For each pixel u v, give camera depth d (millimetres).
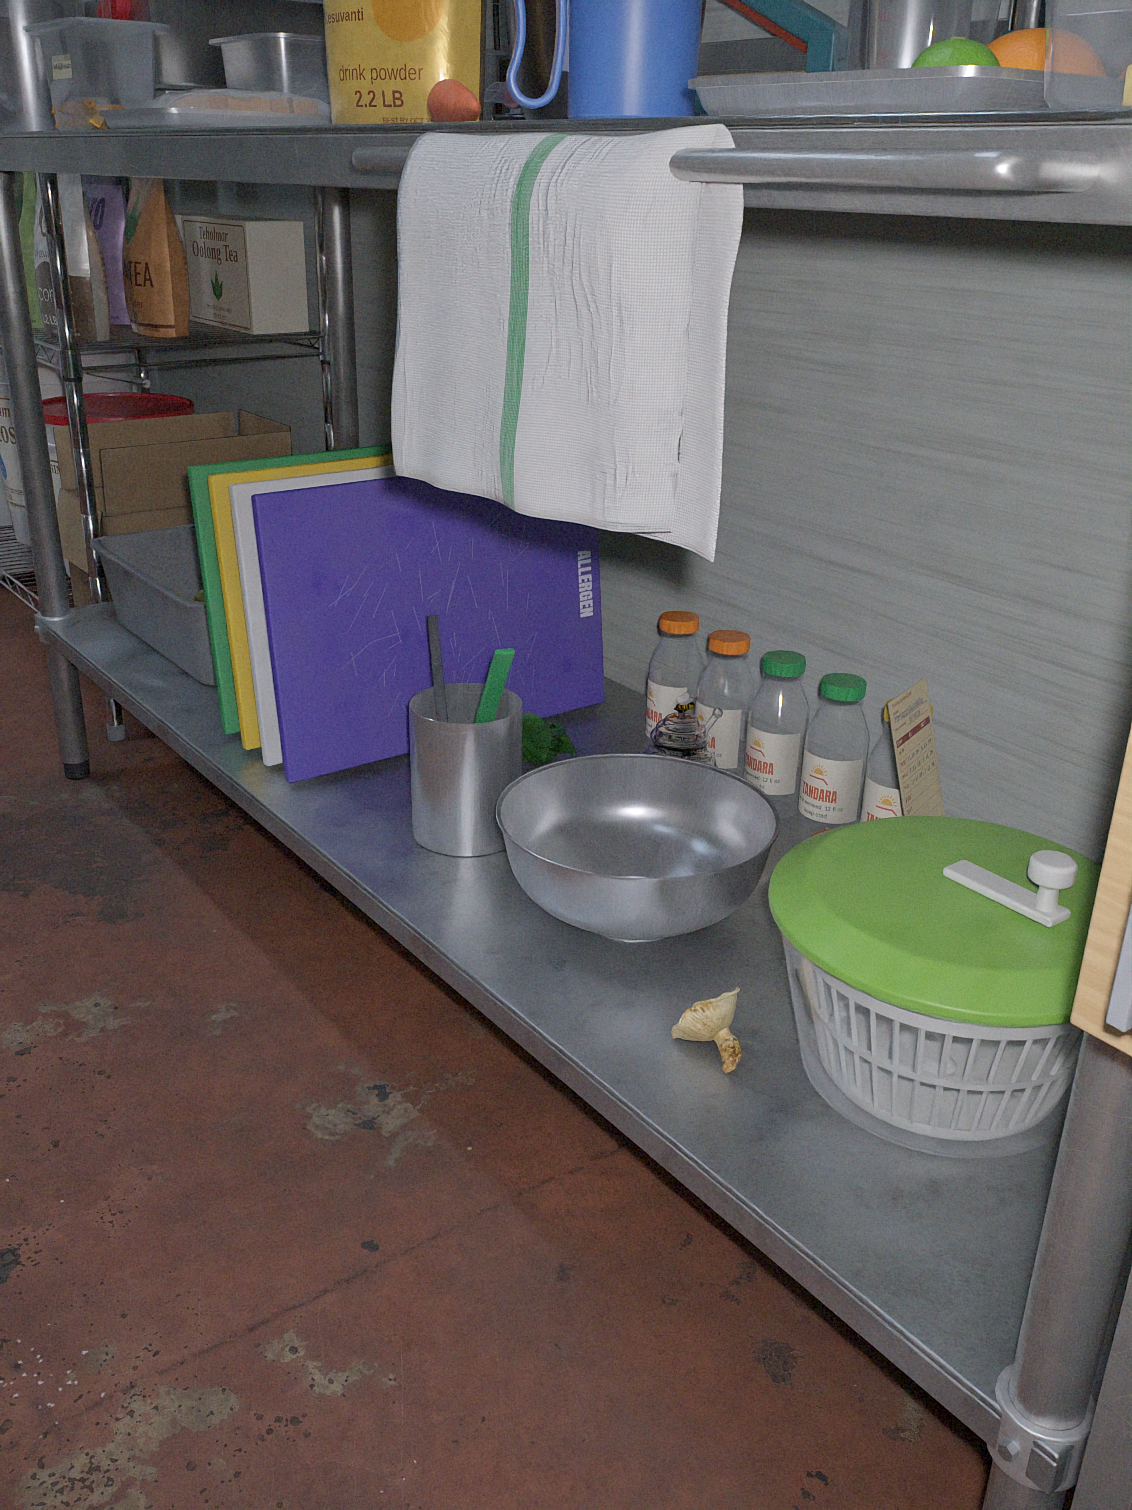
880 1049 1011
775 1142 928
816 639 1522
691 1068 1002
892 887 926
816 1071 1002
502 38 1726
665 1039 1035
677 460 660
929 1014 841
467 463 766
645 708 1672
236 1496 958
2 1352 1069
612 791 1295
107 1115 1336
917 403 1337
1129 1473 587
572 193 634
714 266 629
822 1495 968
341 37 1161
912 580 1392
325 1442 1000
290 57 1432
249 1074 1401
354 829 1351
